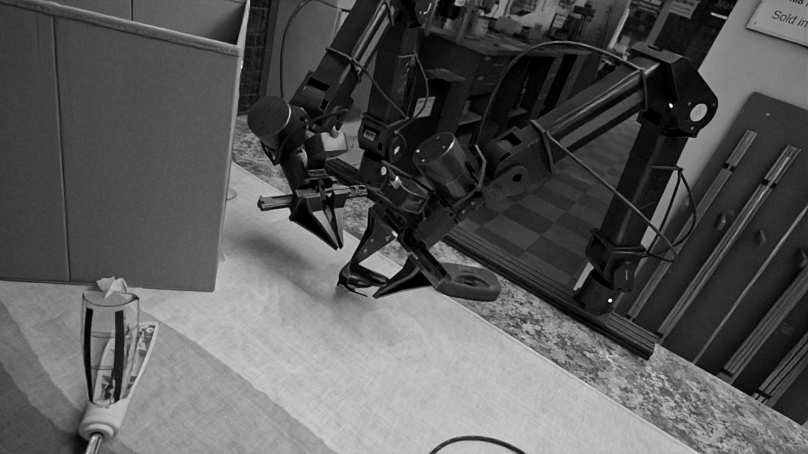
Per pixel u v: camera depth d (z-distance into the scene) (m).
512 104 4.130
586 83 7.333
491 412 0.607
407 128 2.798
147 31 0.461
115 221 0.556
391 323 0.697
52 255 0.560
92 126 0.495
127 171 0.529
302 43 1.968
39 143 0.491
